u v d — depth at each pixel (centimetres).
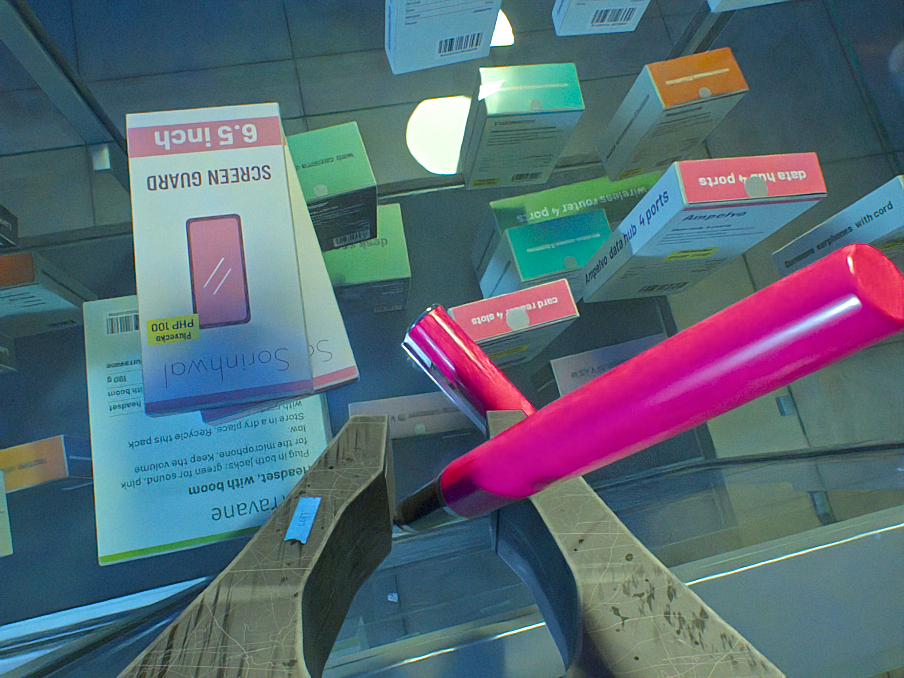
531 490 10.5
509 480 10.5
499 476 10.7
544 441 9.5
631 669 9.4
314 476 13.2
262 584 10.8
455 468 12.1
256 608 10.4
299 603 10.5
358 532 13.1
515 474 10.3
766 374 6.6
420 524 14.0
